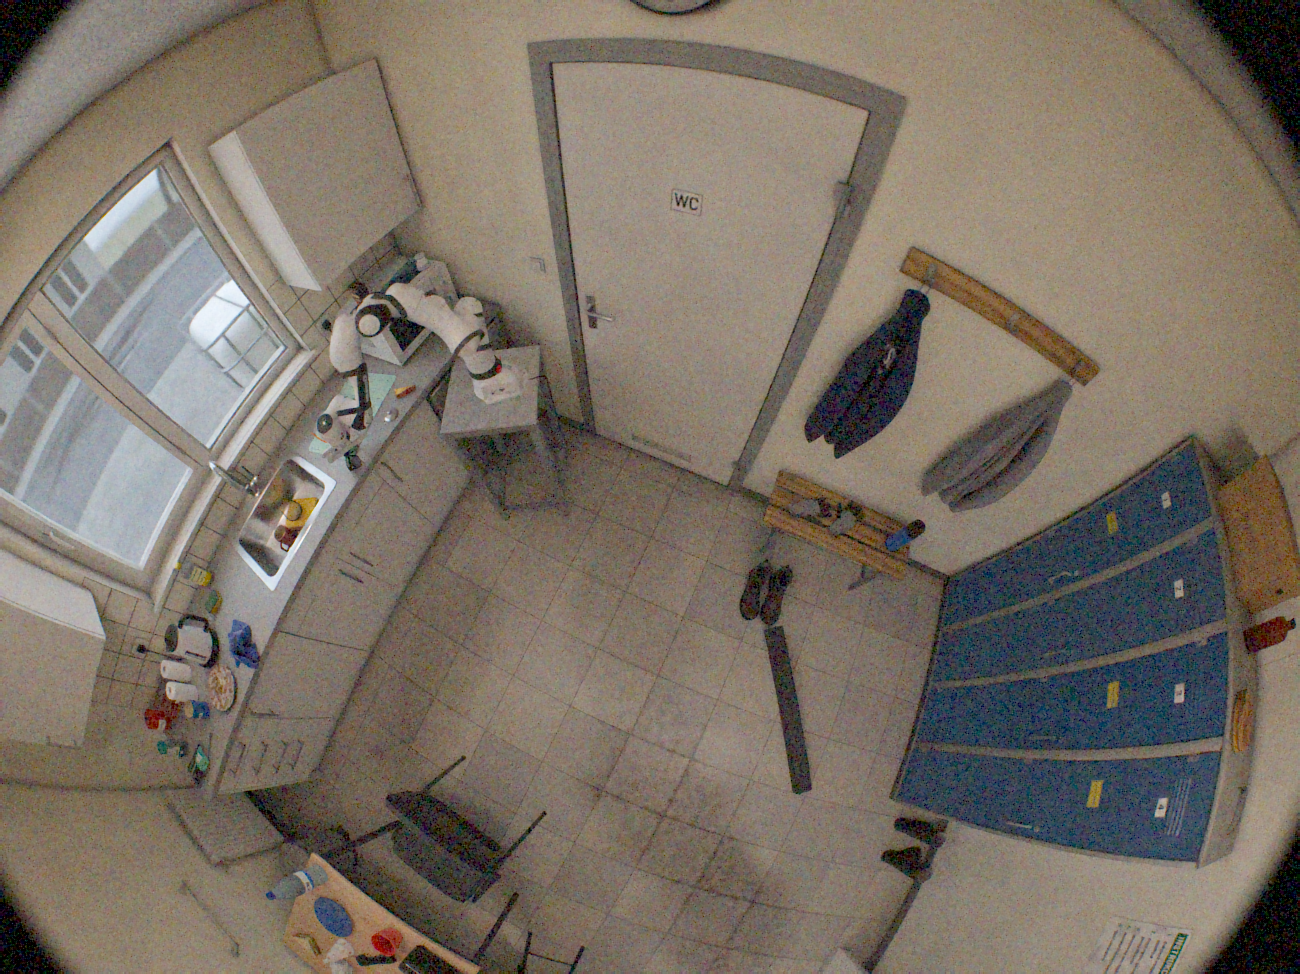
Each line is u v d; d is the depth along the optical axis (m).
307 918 0.755
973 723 1.318
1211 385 0.391
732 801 1.689
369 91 0.841
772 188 0.914
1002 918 0.672
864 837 1.533
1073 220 0.491
